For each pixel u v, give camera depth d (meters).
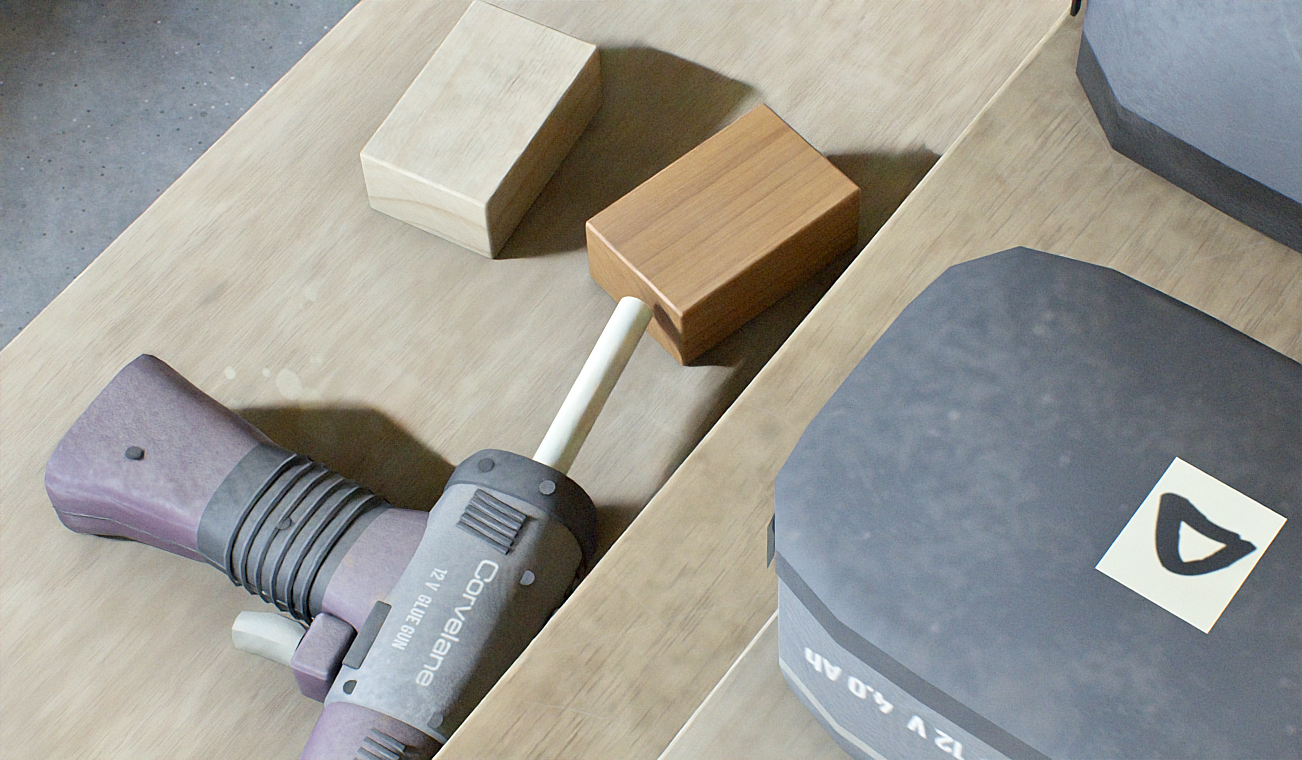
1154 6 0.459
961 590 0.334
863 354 0.476
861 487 0.343
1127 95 0.481
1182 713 0.324
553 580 0.766
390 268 0.871
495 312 0.860
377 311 0.862
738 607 0.449
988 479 0.343
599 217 0.843
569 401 0.809
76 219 2.015
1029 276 0.360
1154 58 0.469
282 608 0.787
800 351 0.476
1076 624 0.331
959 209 0.492
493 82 0.874
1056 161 0.498
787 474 0.347
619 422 0.836
